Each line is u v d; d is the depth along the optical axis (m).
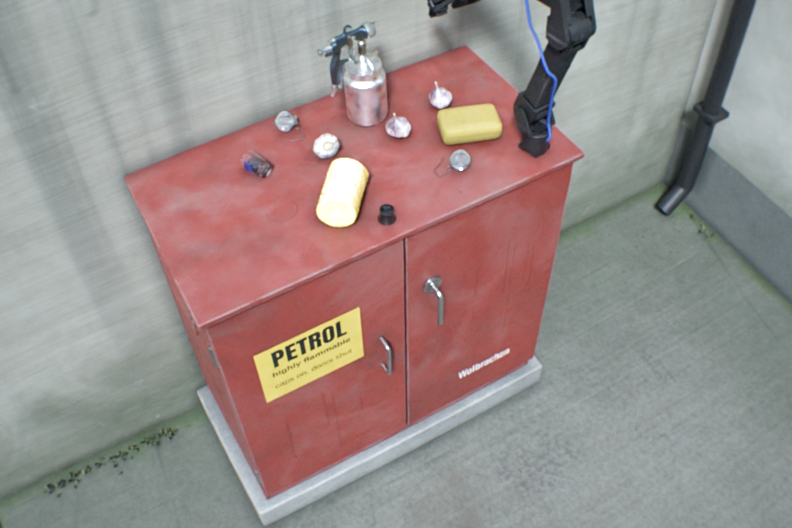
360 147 1.848
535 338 2.406
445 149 1.835
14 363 2.042
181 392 2.514
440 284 1.903
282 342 1.751
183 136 1.835
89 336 2.125
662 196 3.148
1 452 2.257
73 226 1.843
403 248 1.740
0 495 2.395
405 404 2.264
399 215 1.711
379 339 1.948
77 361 2.167
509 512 2.353
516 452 2.478
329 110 1.935
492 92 1.962
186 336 2.338
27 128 1.600
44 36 1.481
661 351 2.691
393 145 1.849
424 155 1.825
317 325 1.774
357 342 1.906
